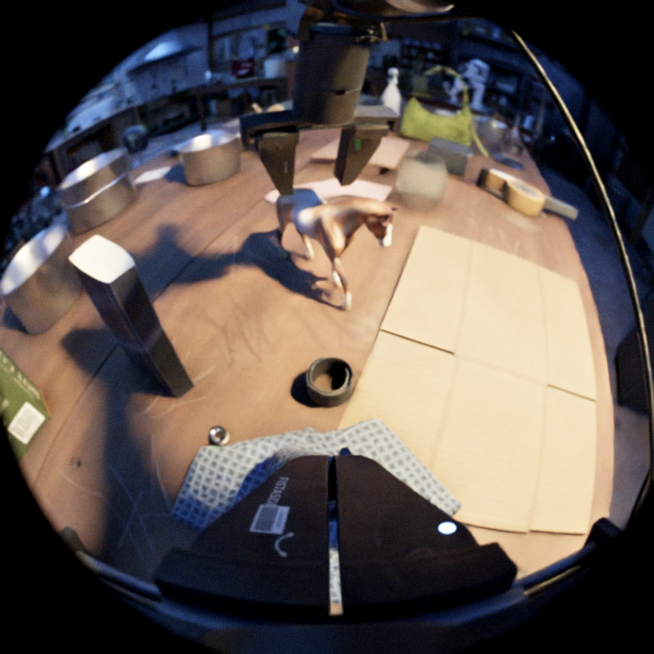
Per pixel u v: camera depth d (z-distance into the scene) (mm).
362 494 90
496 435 300
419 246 503
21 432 229
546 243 568
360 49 158
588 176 3242
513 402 325
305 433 301
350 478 102
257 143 254
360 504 84
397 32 3456
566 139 3221
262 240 515
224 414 319
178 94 4245
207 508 245
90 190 513
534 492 254
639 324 100
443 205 622
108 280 194
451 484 269
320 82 184
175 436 297
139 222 581
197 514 239
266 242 512
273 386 344
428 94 2665
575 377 345
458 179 735
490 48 3080
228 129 1077
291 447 246
